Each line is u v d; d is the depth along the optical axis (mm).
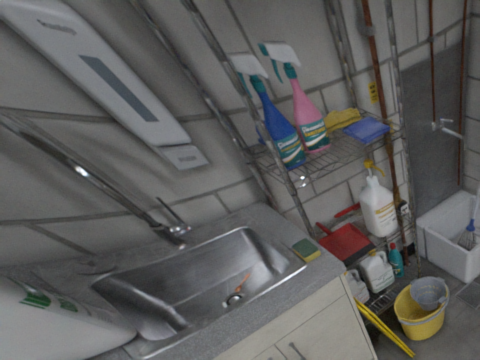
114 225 1213
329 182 1643
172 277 1250
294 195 1160
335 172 1637
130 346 980
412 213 1697
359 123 1348
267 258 1427
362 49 1447
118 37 1085
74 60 1001
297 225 1643
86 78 1013
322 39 1335
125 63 1033
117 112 1047
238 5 1178
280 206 1524
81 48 1000
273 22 1233
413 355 1949
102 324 939
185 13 1126
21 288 878
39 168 1111
